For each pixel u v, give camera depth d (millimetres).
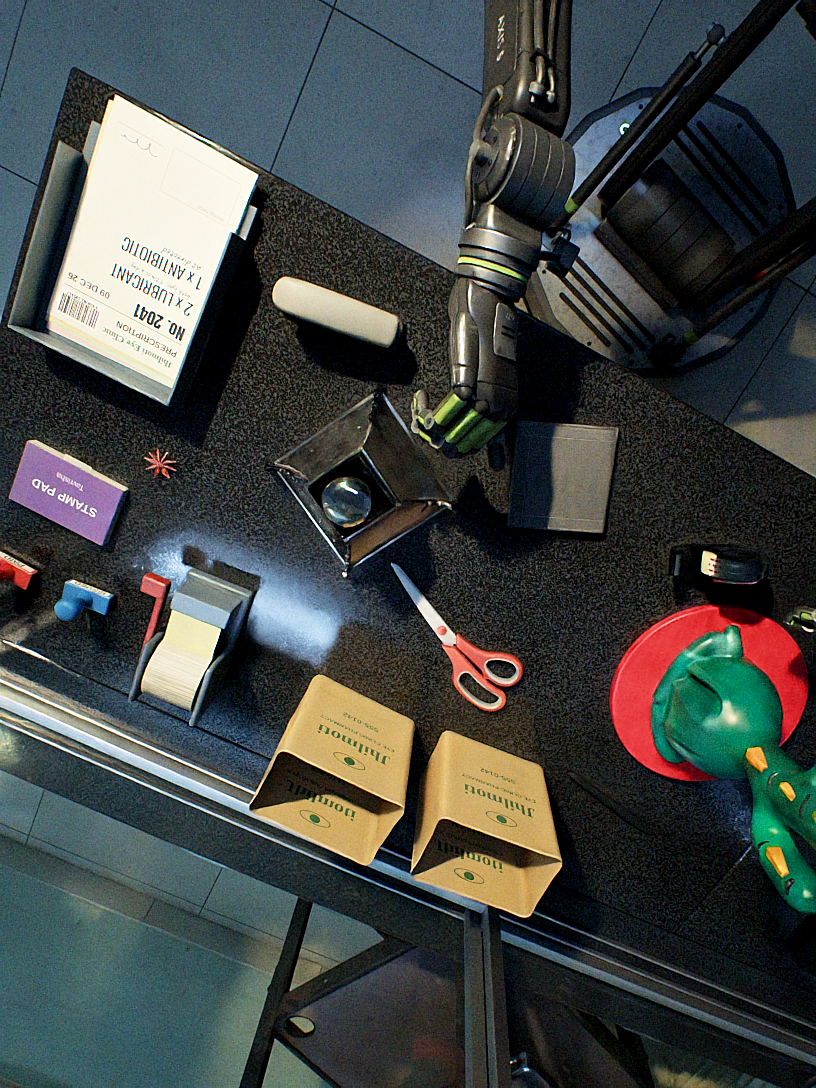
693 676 704
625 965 886
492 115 488
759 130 1149
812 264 1439
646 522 688
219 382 651
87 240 596
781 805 532
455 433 529
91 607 720
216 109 1369
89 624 743
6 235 1458
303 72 1343
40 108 1374
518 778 740
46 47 1336
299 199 595
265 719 778
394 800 618
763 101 1339
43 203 558
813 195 1394
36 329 624
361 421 639
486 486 680
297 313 578
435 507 673
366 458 598
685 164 1169
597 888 850
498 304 500
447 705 765
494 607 724
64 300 613
